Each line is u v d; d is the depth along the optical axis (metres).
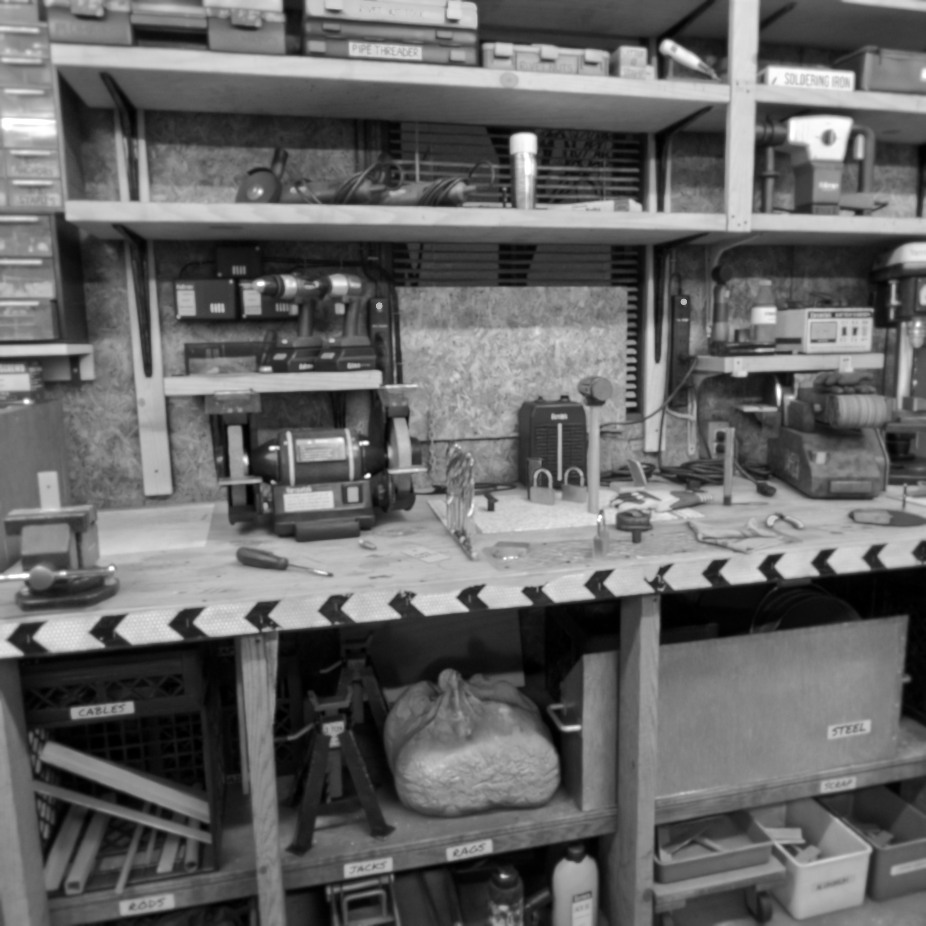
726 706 1.588
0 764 1.177
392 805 1.580
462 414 2.055
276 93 1.671
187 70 1.518
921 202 2.288
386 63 1.602
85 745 1.825
